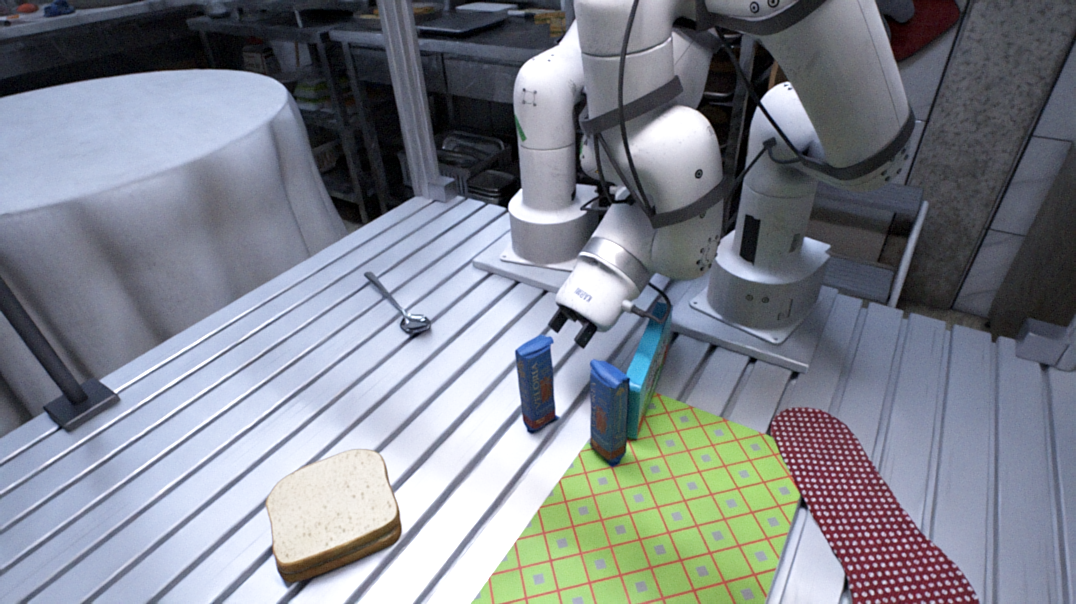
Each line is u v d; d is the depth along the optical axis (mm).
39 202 1165
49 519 552
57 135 1520
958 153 1705
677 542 505
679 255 541
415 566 499
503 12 2121
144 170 1278
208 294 1435
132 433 639
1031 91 1535
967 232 1799
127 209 1241
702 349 711
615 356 726
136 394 691
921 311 1959
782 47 414
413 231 998
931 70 1644
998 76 1558
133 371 726
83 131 1536
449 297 827
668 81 487
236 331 784
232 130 1475
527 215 828
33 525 547
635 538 510
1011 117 1590
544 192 802
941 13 1549
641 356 589
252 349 751
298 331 787
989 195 1716
